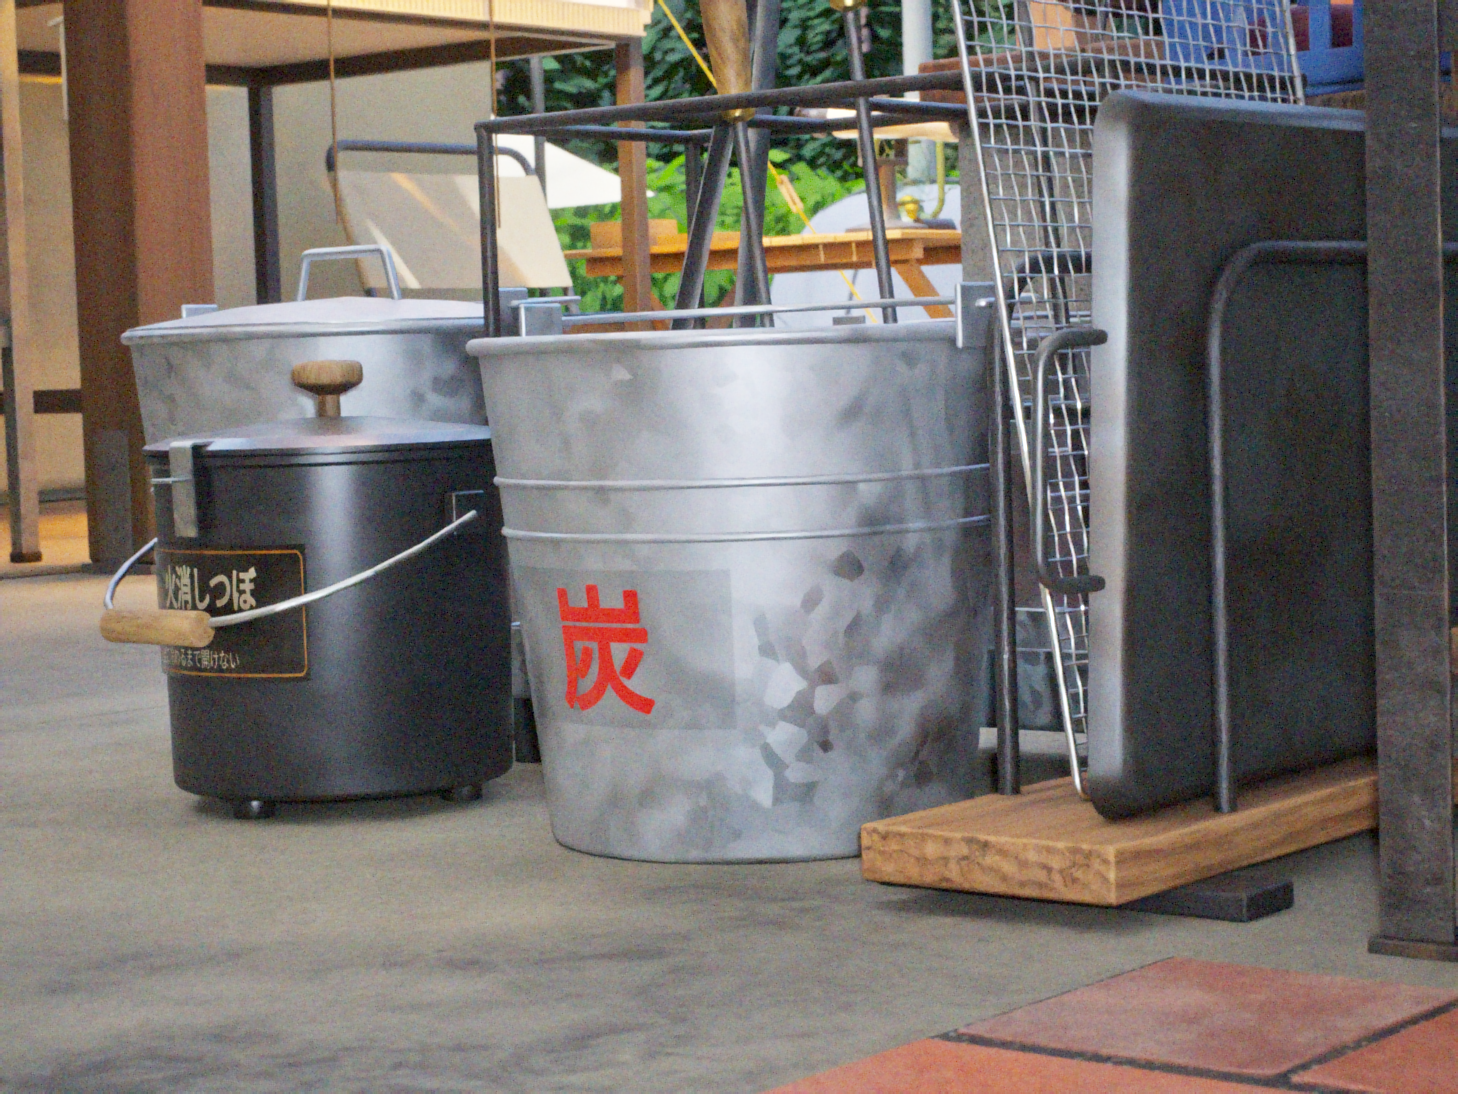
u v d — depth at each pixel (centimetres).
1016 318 219.2
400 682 155.3
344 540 153.9
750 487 135.4
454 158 622.4
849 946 119.0
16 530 367.6
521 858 142.7
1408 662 112.8
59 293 542.8
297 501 153.5
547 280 601.5
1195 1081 94.3
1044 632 176.0
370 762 155.0
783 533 135.7
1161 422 124.0
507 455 142.7
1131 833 121.8
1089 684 123.6
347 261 599.8
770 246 521.3
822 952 118.0
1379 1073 94.5
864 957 116.7
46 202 540.3
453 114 622.0
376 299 187.4
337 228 597.5
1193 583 126.7
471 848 146.1
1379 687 113.6
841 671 137.6
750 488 135.4
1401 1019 102.2
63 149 543.0
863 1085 95.2
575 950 120.0
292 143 587.8
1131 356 122.2
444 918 127.9
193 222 357.2
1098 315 122.2
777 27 186.1
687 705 137.7
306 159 590.6
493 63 467.1
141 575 353.3
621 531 137.4
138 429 352.7
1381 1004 104.2
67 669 242.5
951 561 140.4
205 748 157.1
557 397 138.1
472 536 158.0
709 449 135.3
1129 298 121.9
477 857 143.4
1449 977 109.6
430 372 179.4
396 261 574.6
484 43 523.7
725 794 138.1
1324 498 135.1
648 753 138.9
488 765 159.8
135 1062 103.0
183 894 135.9
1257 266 129.3
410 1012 109.5
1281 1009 104.0
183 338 179.6
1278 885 122.9
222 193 572.0
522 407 140.3
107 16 351.0
